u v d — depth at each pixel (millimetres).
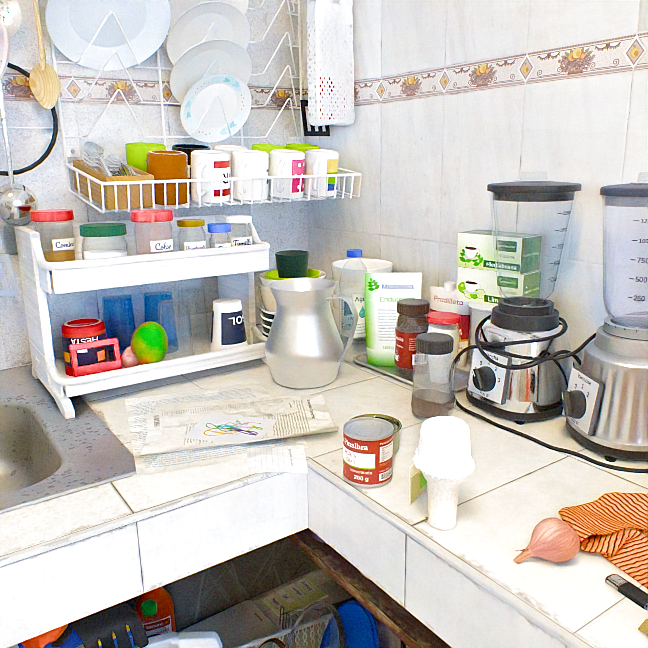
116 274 1087
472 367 1067
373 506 783
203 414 1072
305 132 1503
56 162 1312
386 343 1282
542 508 772
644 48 942
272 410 1083
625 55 967
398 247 1470
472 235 1160
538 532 664
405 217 1434
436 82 1293
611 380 878
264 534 890
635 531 706
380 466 821
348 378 1240
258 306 1657
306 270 1337
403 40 1352
